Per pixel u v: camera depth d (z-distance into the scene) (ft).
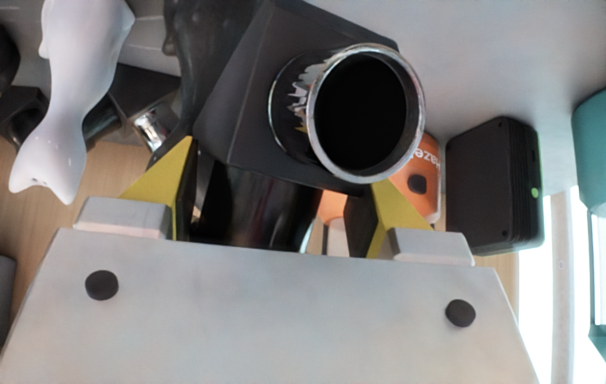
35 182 0.673
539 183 1.074
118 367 0.221
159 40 0.887
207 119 0.471
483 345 0.272
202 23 0.657
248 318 0.262
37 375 0.206
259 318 0.263
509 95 0.985
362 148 0.412
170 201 0.375
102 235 0.290
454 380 0.249
